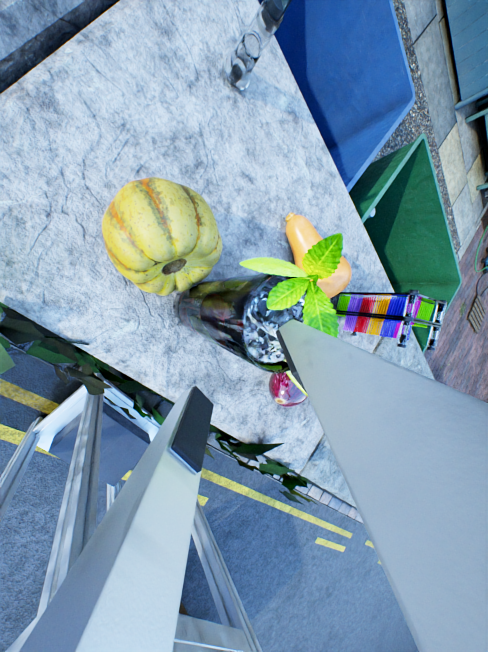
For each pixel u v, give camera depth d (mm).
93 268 213
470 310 3183
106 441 907
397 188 709
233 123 255
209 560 582
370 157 498
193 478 68
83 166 199
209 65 235
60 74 184
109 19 195
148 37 207
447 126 2170
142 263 163
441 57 1955
